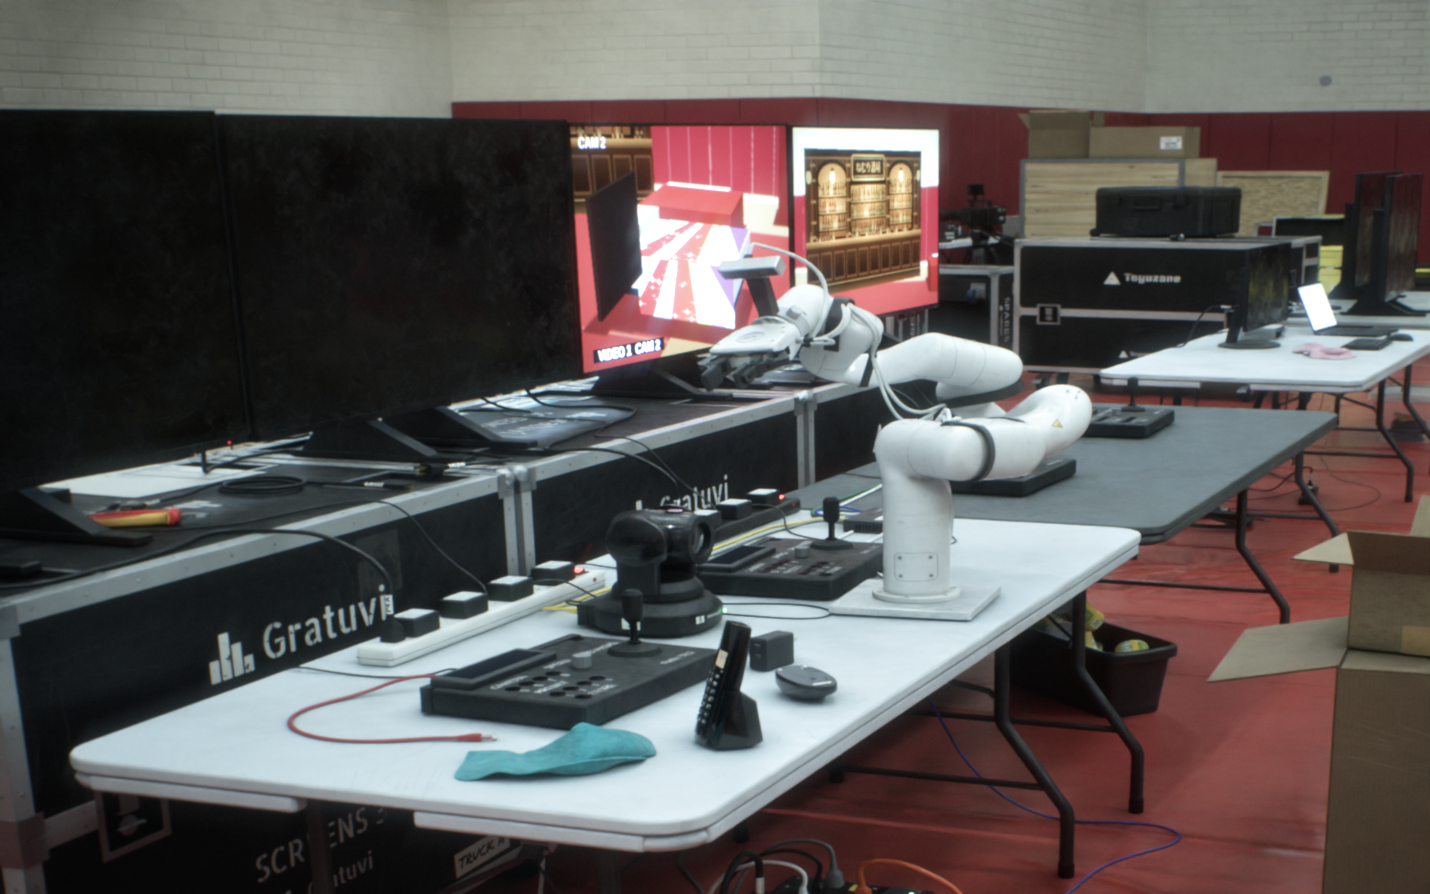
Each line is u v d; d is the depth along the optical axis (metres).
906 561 3.095
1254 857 3.930
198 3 12.951
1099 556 3.534
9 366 2.677
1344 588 6.316
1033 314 11.216
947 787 4.367
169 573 2.659
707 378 2.935
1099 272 10.996
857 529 3.753
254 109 13.535
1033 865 3.891
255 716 2.556
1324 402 10.898
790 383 4.679
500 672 2.582
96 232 2.789
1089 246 10.976
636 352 4.206
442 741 2.445
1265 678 5.251
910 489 3.066
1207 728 4.802
